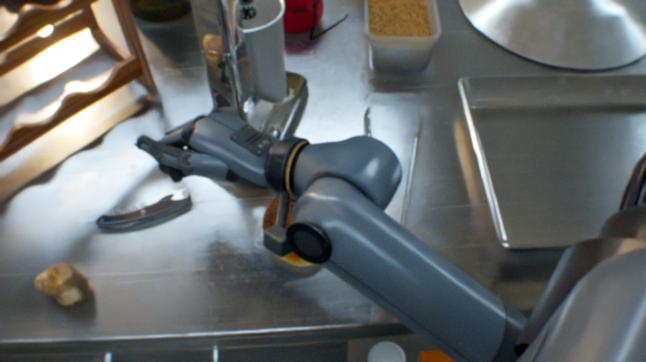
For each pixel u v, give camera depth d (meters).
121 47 0.852
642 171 0.232
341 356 0.664
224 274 0.630
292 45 0.876
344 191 0.459
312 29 0.873
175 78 0.838
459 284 0.444
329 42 0.878
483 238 0.648
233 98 0.638
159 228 0.671
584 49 0.823
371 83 0.816
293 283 0.621
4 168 0.738
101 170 0.730
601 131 0.747
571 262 0.208
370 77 0.825
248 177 0.541
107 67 0.861
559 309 0.172
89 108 0.805
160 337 0.586
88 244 0.659
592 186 0.689
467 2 0.920
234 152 0.541
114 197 0.702
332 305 0.603
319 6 0.872
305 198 0.462
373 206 0.462
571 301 0.159
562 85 0.762
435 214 0.672
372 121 0.769
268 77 0.693
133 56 0.782
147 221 0.675
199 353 0.629
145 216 0.668
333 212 0.444
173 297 0.613
